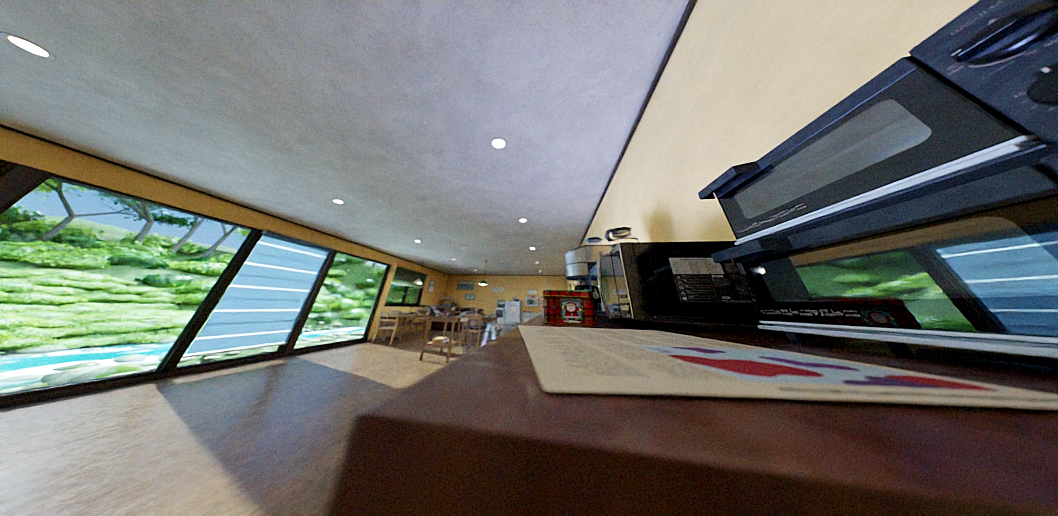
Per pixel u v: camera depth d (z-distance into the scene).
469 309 7.489
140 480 0.985
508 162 1.775
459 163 1.809
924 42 0.216
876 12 0.374
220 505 0.880
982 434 0.072
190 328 2.373
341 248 4.100
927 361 0.199
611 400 0.088
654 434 0.065
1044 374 0.163
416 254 5.227
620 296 0.544
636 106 1.250
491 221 3.025
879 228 0.236
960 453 0.061
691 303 0.464
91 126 1.547
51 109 1.414
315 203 2.656
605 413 0.077
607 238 1.160
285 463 1.117
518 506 0.055
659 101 1.093
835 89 0.429
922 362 0.193
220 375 2.330
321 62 1.077
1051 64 0.163
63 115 1.459
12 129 1.589
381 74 1.124
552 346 0.204
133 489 0.938
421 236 3.812
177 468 1.060
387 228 3.462
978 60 0.186
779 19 0.528
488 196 2.338
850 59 0.407
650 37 0.934
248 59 1.076
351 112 1.357
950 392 0.111
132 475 1.010
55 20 0.947
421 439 0.065
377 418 0.070
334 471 1.076
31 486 0.936
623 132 1.436
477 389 0.095
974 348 0.180
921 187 0.223
